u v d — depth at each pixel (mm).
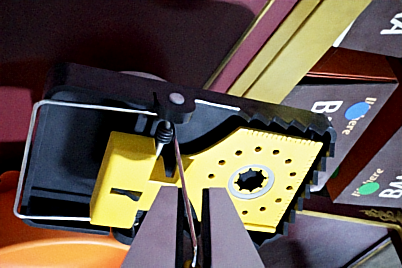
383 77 574
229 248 154
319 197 1478
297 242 1561
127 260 148
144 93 197
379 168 696
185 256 1506
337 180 738
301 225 1488
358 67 573
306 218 1447
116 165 197
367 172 699
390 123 655
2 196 295
